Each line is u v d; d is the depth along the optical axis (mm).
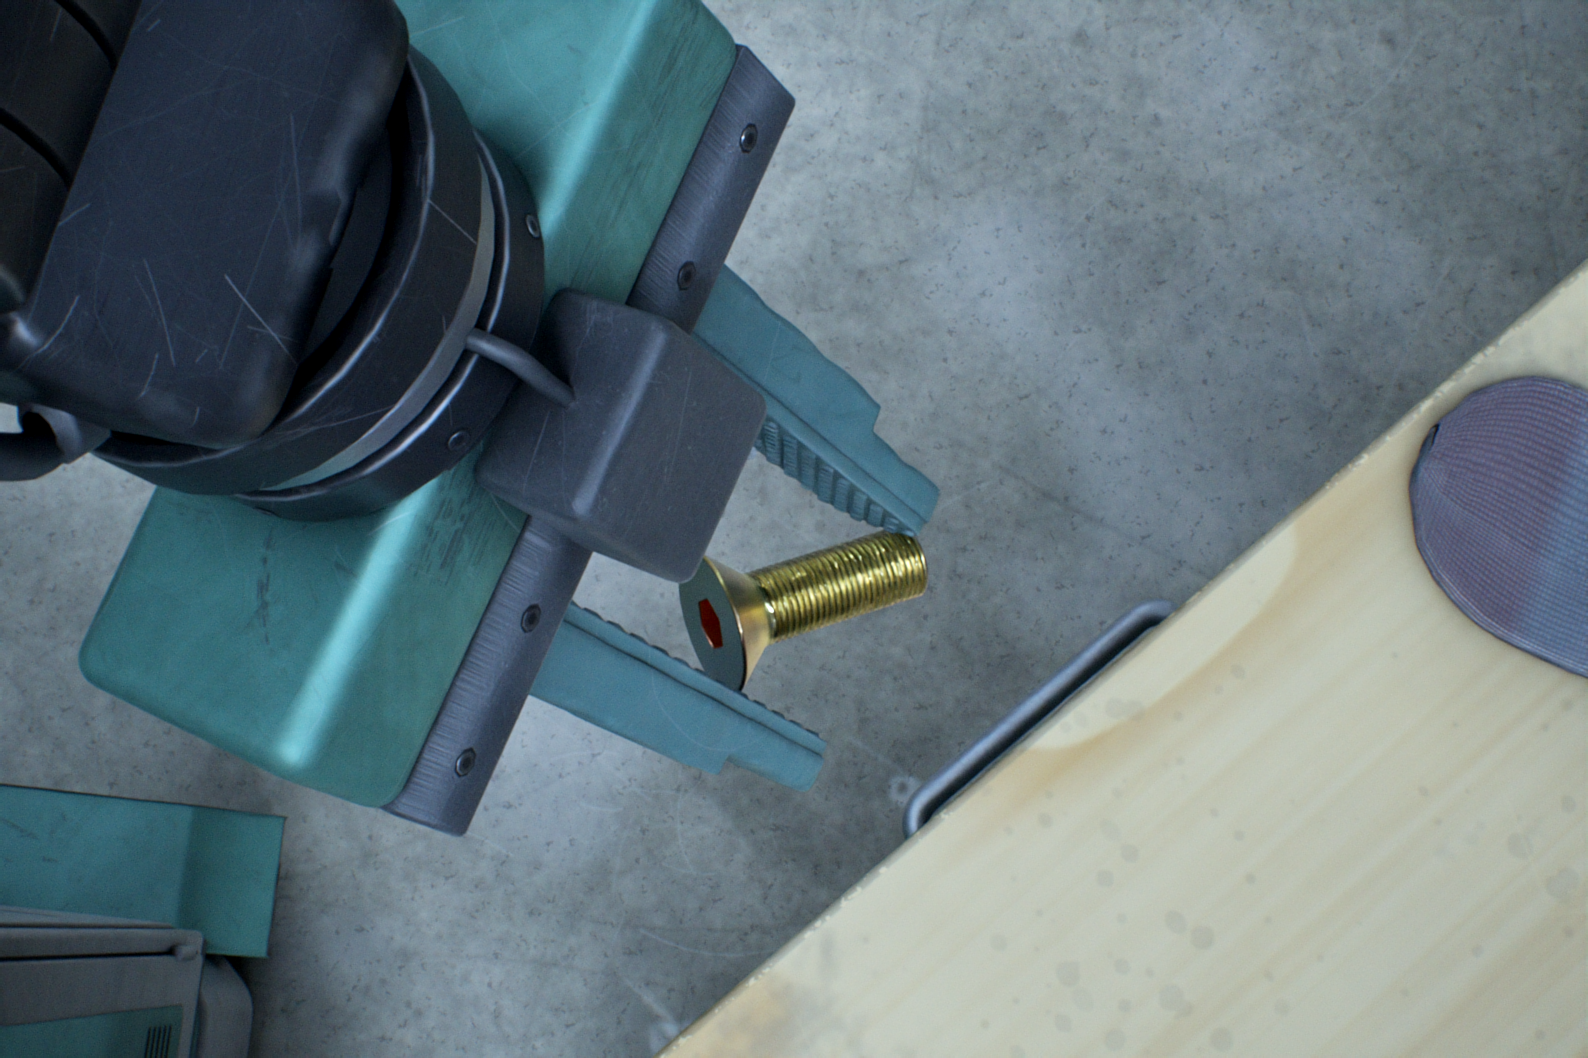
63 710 1664
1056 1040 766
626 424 336
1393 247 1716
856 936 771
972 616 1674
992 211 1720
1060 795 778
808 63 1737
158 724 1663
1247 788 779
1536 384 784
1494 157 1726
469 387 326
